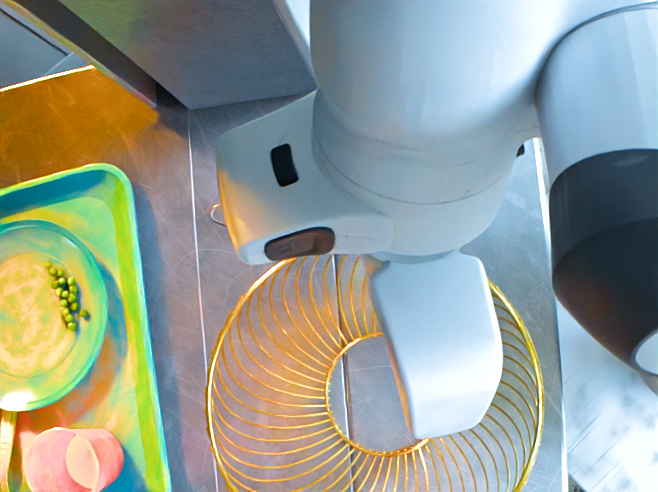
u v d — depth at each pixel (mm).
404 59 248
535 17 236
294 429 798
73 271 799
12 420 827
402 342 394
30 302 809
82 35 584
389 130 286
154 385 790
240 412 803
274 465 806
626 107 240
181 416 812
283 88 727
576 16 250
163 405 813
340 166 330
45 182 776
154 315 801
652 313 243
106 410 817
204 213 780
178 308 797
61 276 795
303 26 591
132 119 775
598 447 909
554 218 269
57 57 1421
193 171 775
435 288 400
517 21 233
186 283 792
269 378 795
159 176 780
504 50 244
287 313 783
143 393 805
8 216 802
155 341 805
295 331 785
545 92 276
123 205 778
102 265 797
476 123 279
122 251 789
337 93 284
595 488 916
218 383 802
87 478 808
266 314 786
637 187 232
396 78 258
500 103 272
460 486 785
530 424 767
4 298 813
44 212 797
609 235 238
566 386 904
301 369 789
